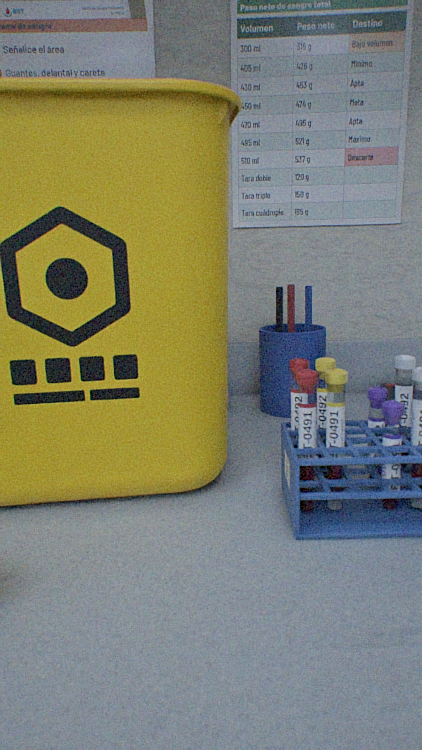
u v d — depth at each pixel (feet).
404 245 2.466
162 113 1.287
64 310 1.369
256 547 1.287
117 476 1.487
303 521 1.371
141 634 1.016
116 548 1.302
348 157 2.391
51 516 1.467
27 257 1.330
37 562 1.257
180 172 1.326
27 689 0.903
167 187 1.326
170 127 1.297
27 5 2.315
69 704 0.870
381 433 1.471
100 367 1.411
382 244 2.468
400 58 2.305
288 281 2.517
